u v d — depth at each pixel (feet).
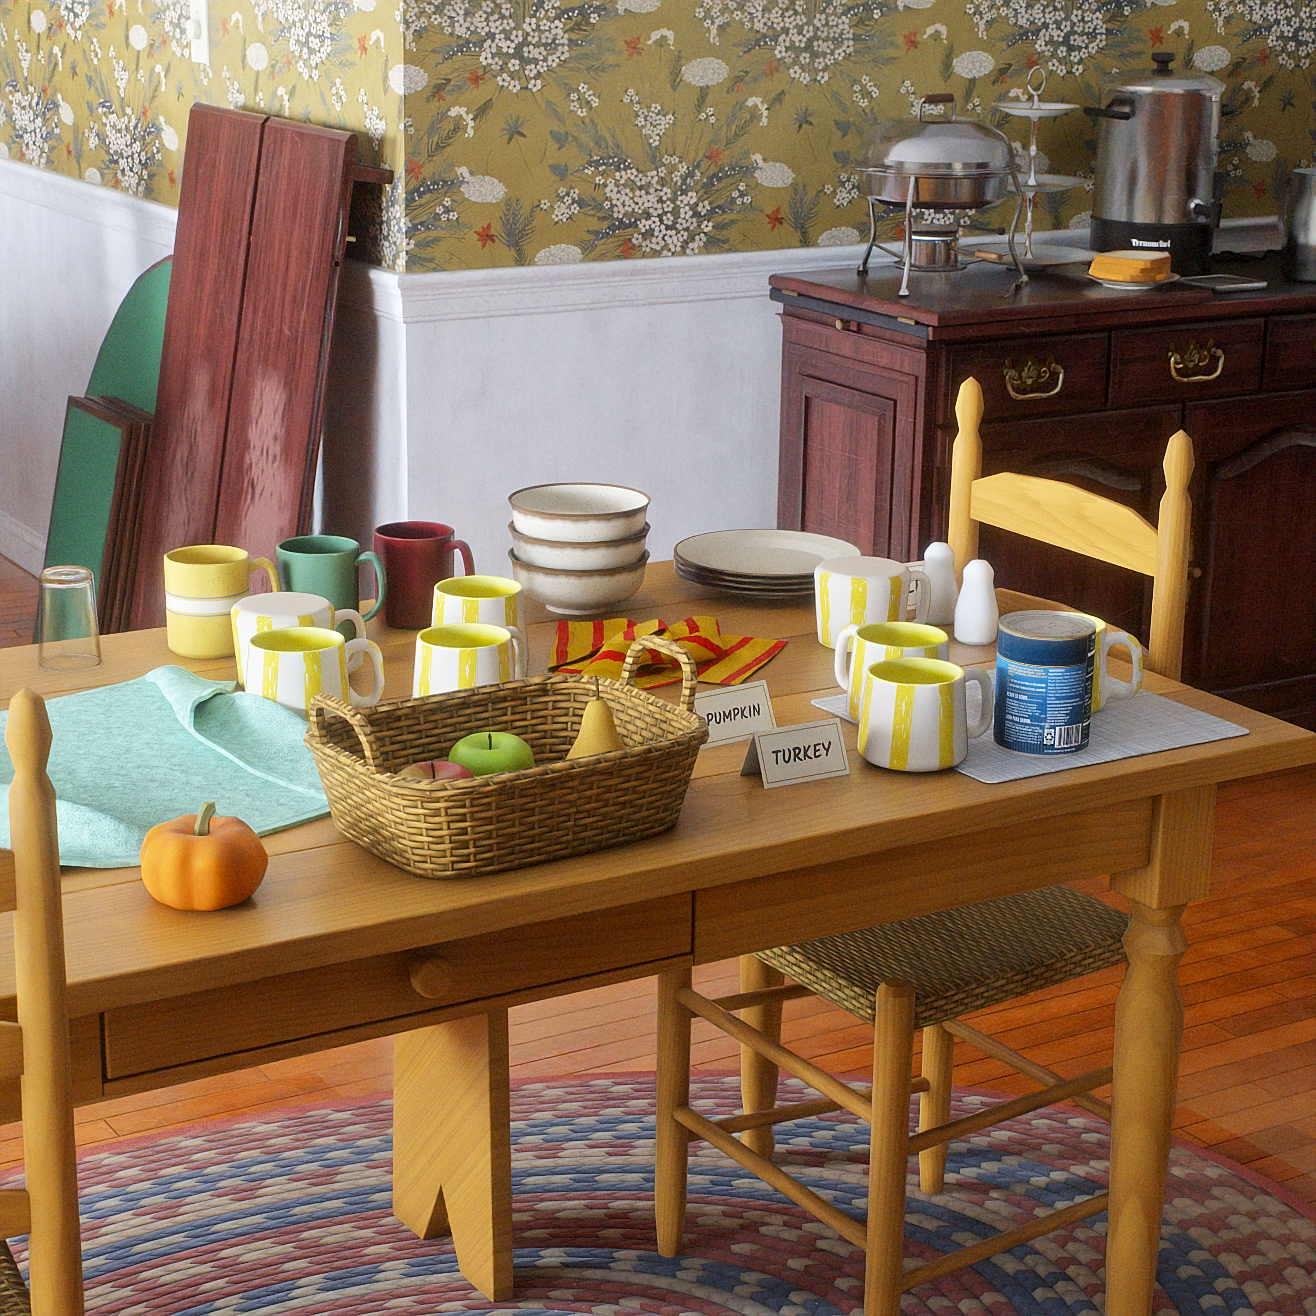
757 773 7.849
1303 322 15.164
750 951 7.636
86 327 18.103
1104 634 8.400
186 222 15.396
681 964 7.519
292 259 14.212
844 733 8.227
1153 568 9.041
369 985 6.996
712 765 7.912
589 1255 10.076
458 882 6.968
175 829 6.772
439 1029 9.787
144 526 15.827
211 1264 9.964
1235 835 14.677
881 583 8.994
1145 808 8.310
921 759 7.824
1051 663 7.925
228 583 8.826
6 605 18.779
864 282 14.594
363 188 14.233
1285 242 15.418
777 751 7.757
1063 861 8.185
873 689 7.859
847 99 15.108
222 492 14.905
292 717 7.996
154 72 16.486
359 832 7.146
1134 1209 8.745
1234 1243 10.246
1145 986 8.543
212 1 15.593
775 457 15.454
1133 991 8.566
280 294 14.328
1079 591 14.792
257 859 6.763
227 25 15.457
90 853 7.051
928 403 14.011
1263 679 15.748
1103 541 9.234
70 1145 6.184
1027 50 15.673
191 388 15.290
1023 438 14.312
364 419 14.599
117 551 16.023
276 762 7.784
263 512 14.447
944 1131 8.919
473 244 14.115
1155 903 8.384
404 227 13.890
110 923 6.660
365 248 14.308
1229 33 16.435
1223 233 16.732
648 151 14.524
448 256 14.057
